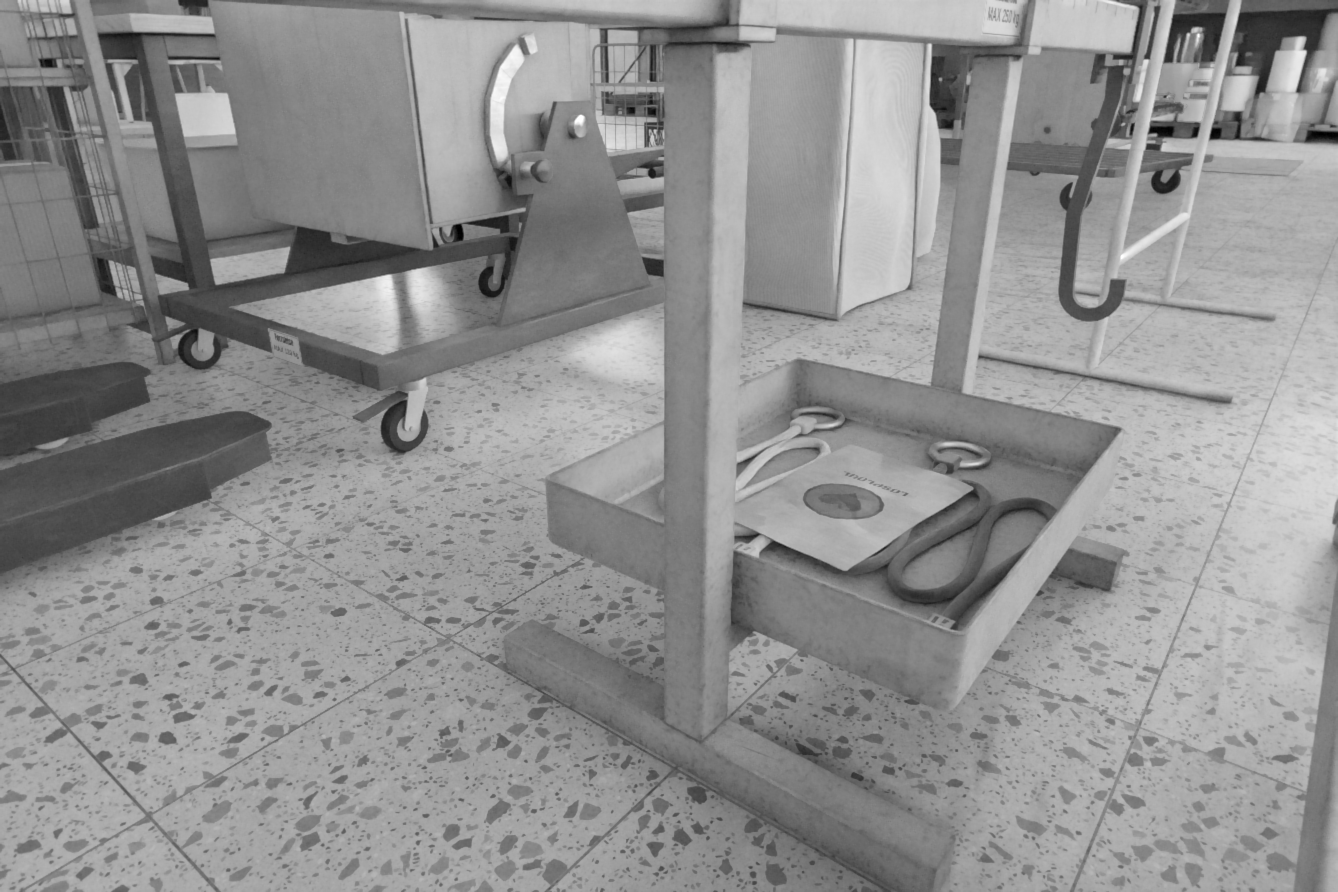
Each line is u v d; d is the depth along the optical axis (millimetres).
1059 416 949
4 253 1580
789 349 1849
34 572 1025
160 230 1910
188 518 1149
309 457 1330
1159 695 823
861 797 655
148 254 1671
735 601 695
